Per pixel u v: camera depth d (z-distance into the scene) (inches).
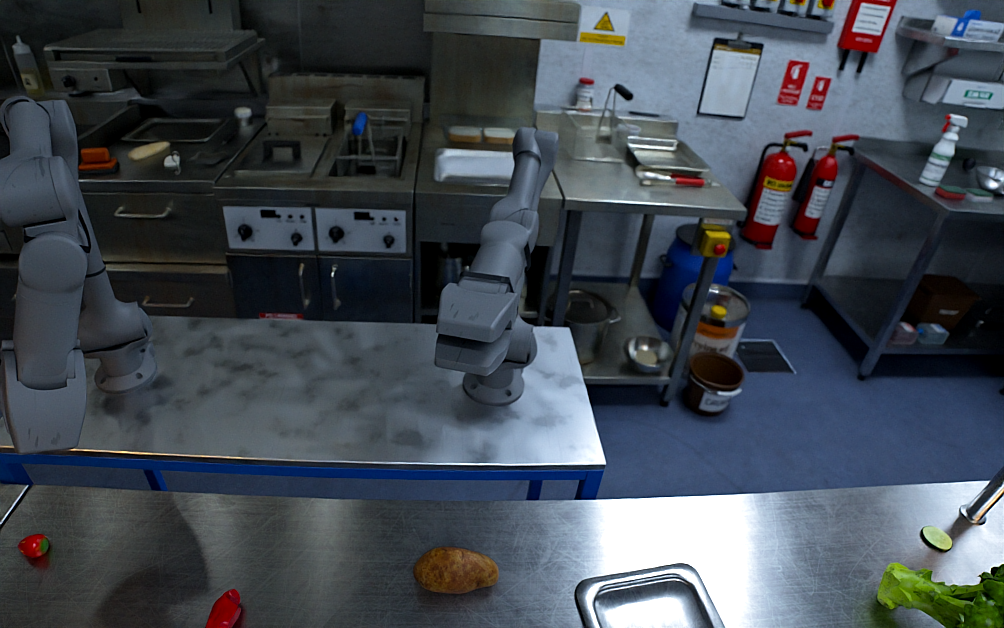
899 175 92.74
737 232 113.36
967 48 83.01
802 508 34.56
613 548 31.66
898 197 110.72
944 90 89.44
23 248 21.86
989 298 117.18
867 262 119.33
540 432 37.80
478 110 89.50
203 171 70.43
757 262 117.65
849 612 28.82
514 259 30.91
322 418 37.23
